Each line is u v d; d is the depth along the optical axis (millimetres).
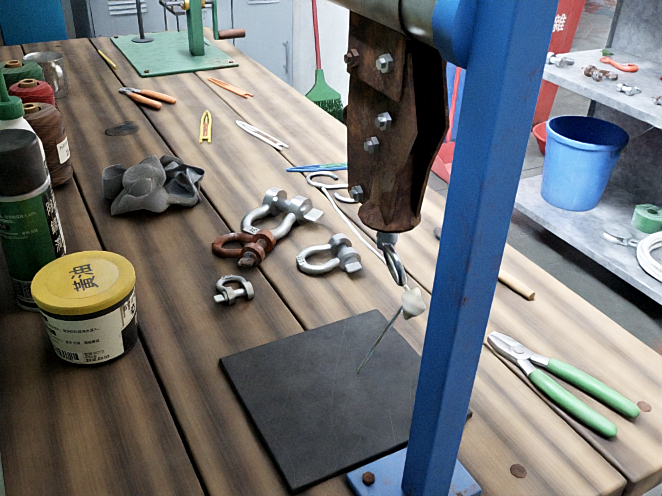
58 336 641
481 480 565
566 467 580
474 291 400
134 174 926
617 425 624
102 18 2312
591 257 2170
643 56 2348
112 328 648
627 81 2096
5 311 735
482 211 365
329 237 901
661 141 2365
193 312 748
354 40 432
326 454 572
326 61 3402
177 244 870
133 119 1242
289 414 610
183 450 580
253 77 1487
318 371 661
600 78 2075
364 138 458
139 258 838
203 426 604
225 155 1119
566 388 665
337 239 845
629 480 574
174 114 1273
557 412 641
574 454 593
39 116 921
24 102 1011
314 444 581
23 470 553
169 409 644
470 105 346
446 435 477
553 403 647
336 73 3470
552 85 3307
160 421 607
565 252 2421
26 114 922
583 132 2463
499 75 321
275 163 1099
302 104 1348
